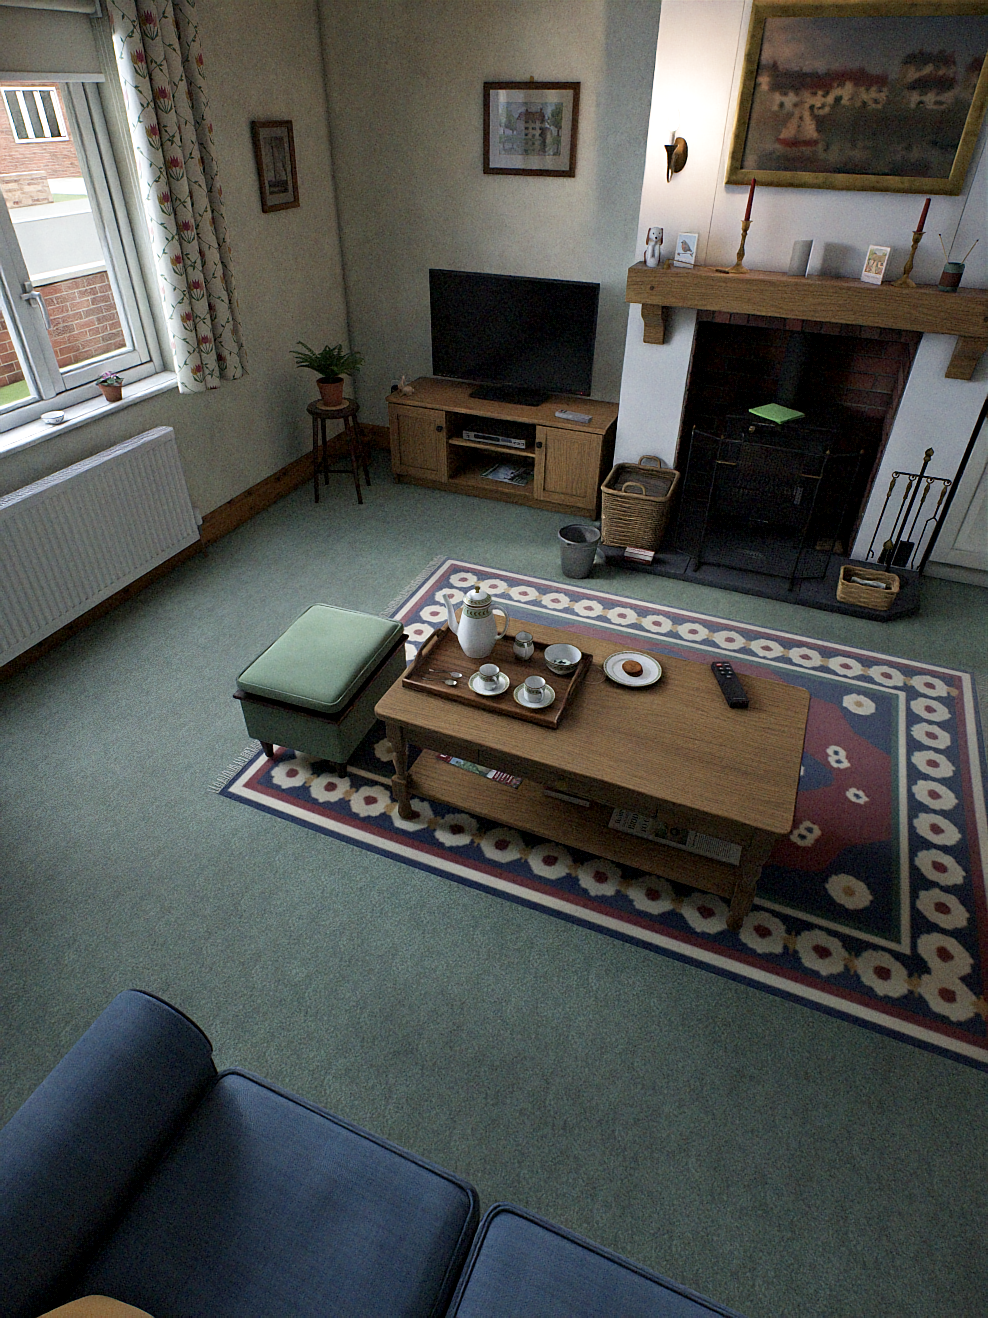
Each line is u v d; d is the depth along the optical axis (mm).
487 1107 1672
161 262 2920
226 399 3635
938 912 2070
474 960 1959
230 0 3077
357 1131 1250
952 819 2339
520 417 3798
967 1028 1809
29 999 1865
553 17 3206
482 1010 1851
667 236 3150
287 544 3762
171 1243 1104
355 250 4133
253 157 3410
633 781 1847
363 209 3990
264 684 2313
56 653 3024
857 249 2914
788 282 2907
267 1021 1826
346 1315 1039
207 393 3511
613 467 3695
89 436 2983
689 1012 1848
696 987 1901
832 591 3350
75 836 2278
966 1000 1866
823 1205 1521
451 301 3861
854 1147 1607
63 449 2891
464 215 3805
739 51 2724
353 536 3832
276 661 2379
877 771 2505
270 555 3672
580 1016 1840
